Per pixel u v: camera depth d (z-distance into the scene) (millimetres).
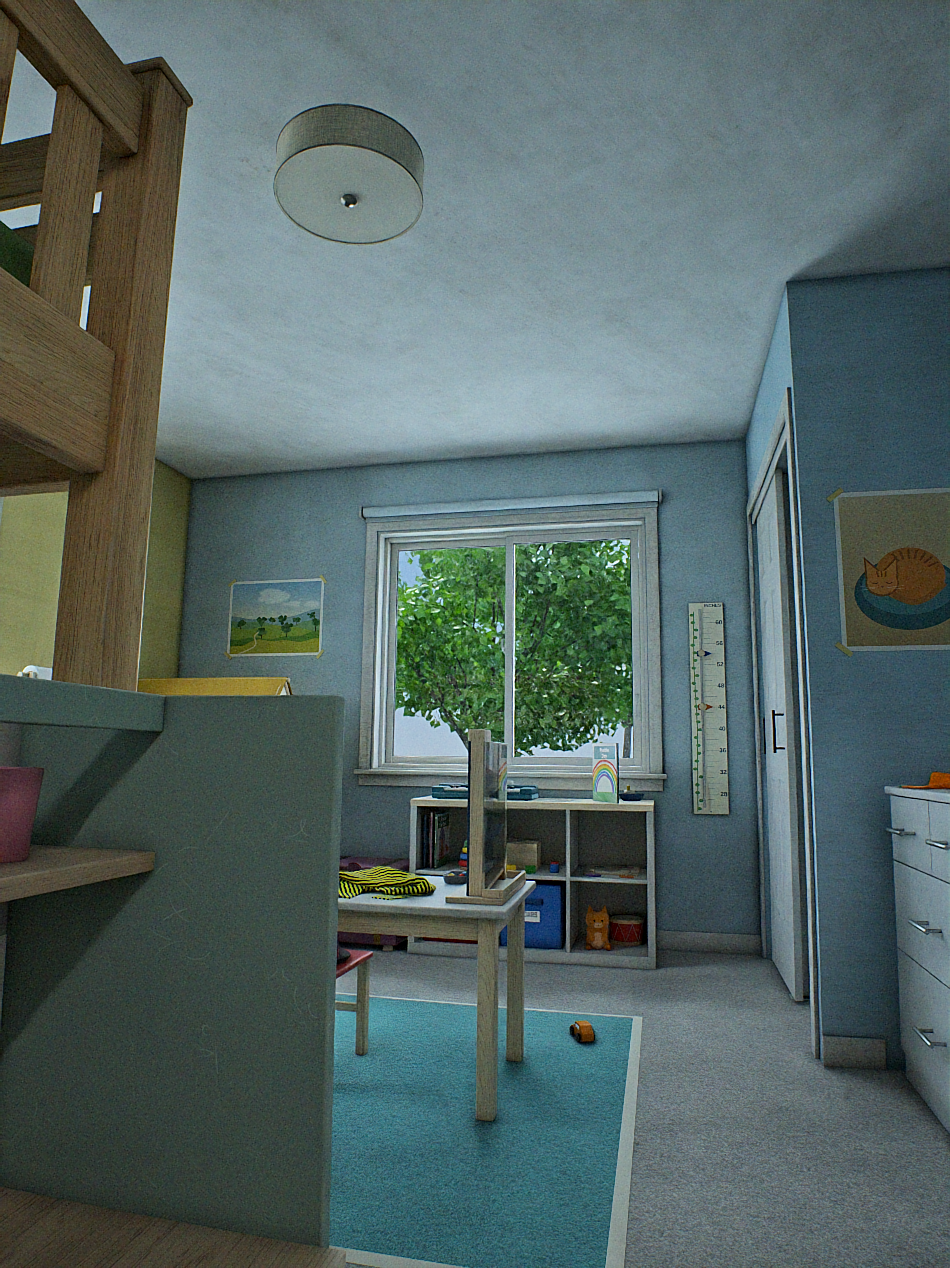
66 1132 612
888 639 2369
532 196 2221
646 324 2883
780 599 3034
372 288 2680
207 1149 585
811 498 2480
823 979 2275
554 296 2716
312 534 4359
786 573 3035
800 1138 1794
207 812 625
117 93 866
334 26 1684
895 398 2467
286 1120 575
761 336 2948
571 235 2389
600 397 3484
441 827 3721
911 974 2055
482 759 2066
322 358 3165
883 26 1650
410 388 3421
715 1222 1459
